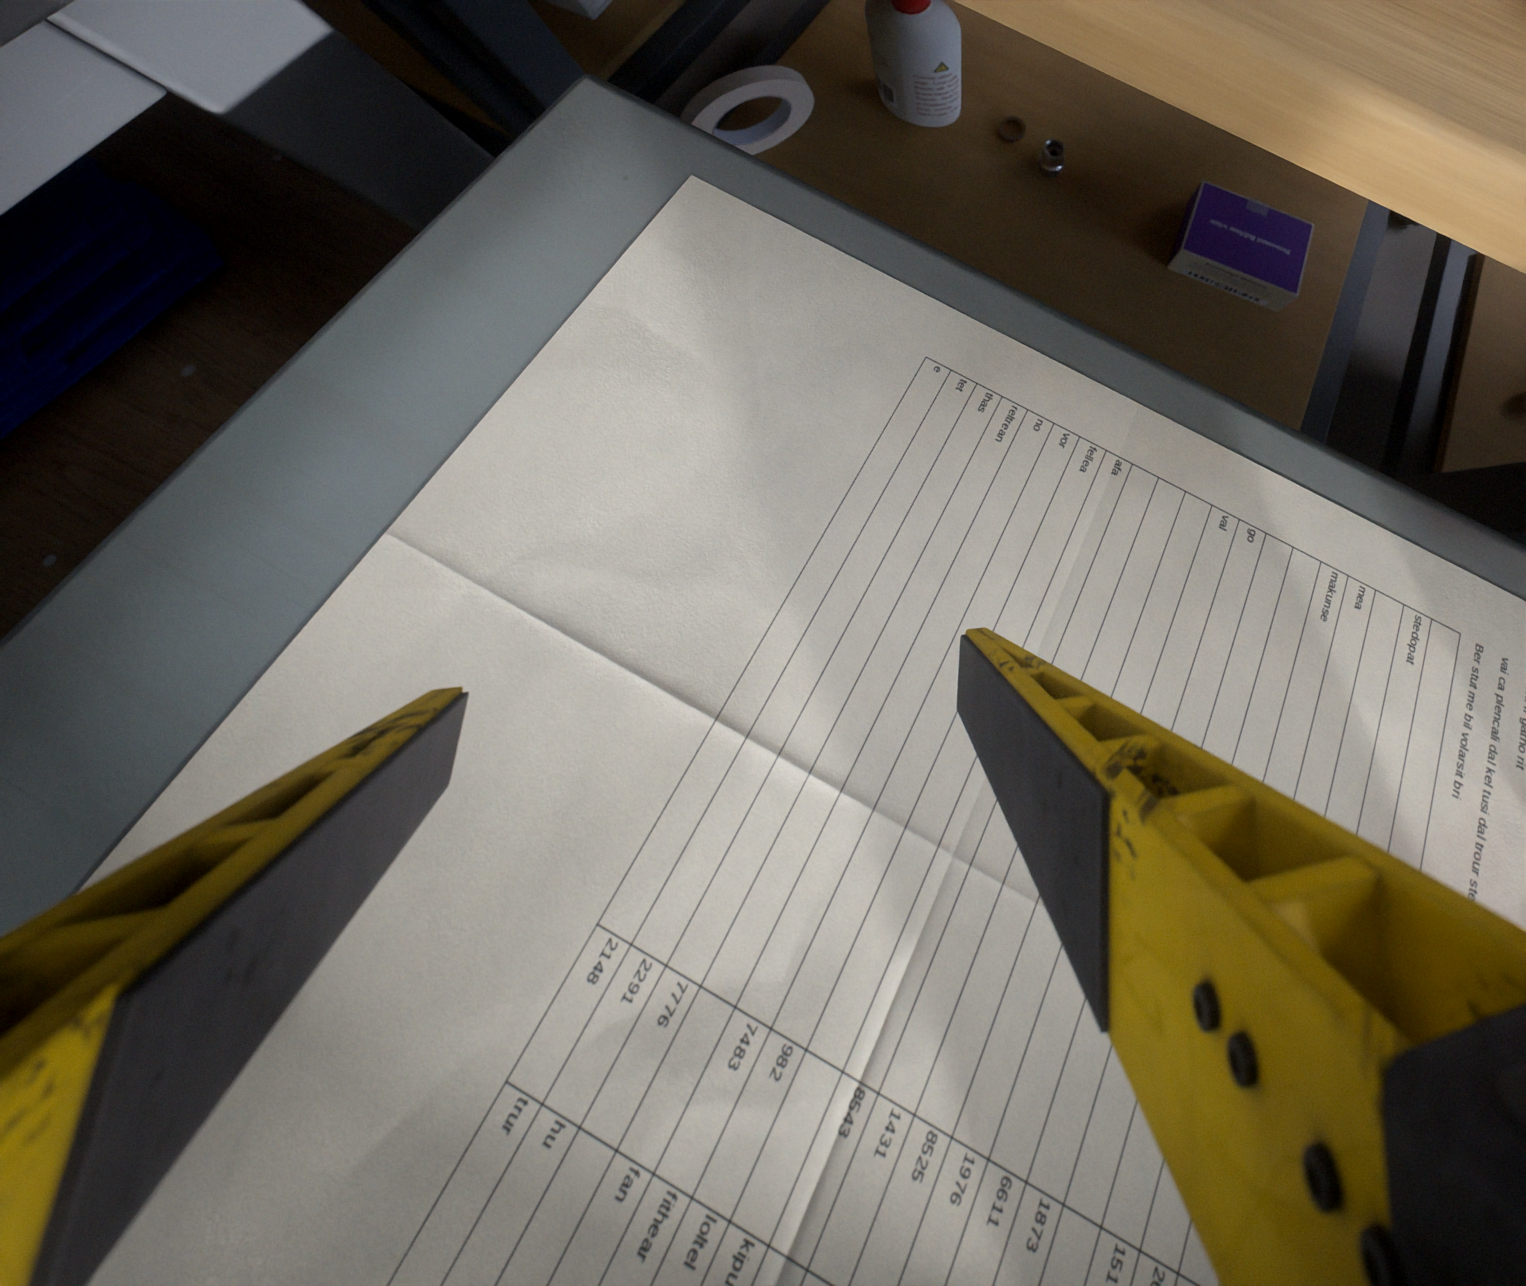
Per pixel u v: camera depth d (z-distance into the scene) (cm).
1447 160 13.0
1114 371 21.7
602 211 21.6
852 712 17.2
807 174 81.9
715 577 18.0
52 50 19.5
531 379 19.3
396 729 9.7
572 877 15.3
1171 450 21.0
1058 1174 14.5
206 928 6.0
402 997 14.2
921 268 22.3
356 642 16.5
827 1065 14.7
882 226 22.7
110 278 63.1
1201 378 78.2
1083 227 84.0
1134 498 20.2
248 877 6.7
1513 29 13.9
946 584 18.7
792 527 18.7
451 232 20.7
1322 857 6.9
